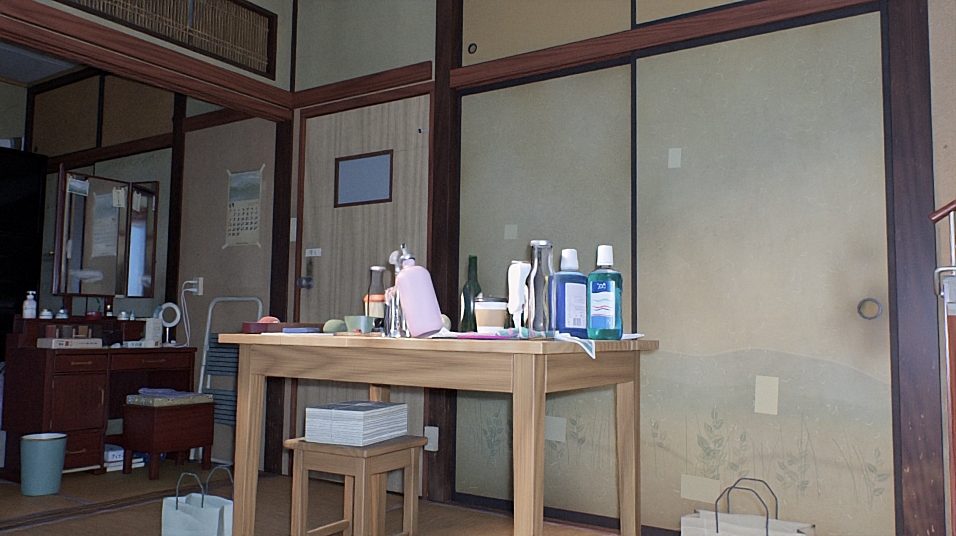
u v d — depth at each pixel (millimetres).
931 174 2206
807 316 2388
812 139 2418
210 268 4068
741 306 2504
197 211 4169
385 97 3432
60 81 5099
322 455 1882
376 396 2215
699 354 2570
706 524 1609
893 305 2255
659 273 2670
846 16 2388
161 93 4525
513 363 1403
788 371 2407
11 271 4682
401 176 3365
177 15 3309
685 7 2689
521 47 3108
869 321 2289
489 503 3032
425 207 3276
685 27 2660
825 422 2336
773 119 2491
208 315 4002
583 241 2885
